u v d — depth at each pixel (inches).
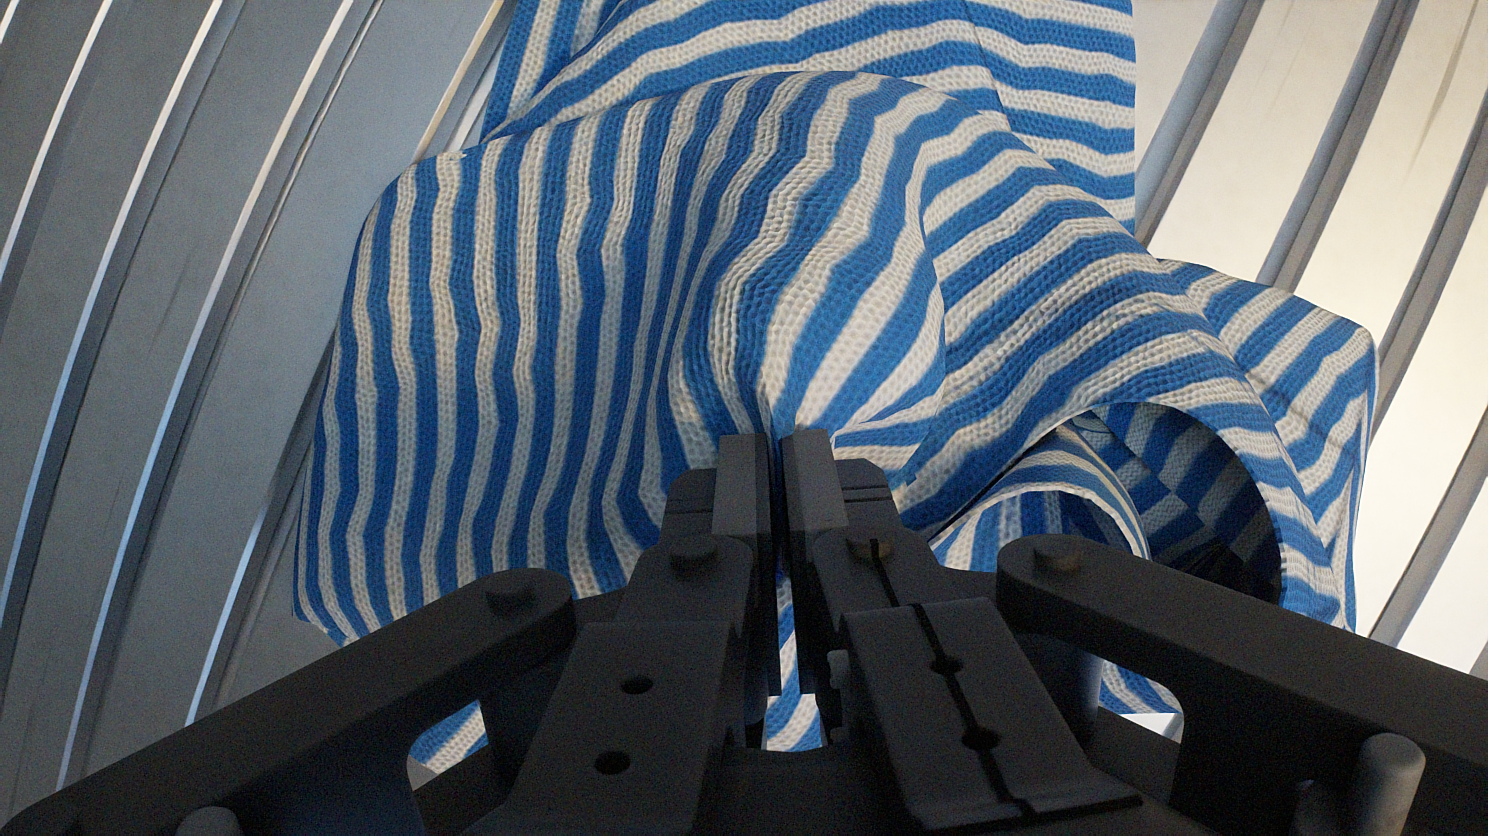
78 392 9.57
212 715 2.90
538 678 3.51
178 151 8.83
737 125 6.72
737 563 3.77
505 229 7.45
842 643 3.06
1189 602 3.15
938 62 7.49
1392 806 2.21
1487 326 7.99
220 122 8.76
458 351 7.67
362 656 3.25
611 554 6.28
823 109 6.54
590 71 7.69
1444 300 8.01
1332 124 8.36
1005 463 6.56
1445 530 8.41
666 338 6.20
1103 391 6.11
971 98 7.62
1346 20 7.79
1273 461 5.93
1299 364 7.24
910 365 5.77
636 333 6.76
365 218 8.75
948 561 6.90
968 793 2.11
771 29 7.54
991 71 7.86
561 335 7.21
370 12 8.99
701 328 5.62
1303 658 2.74
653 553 3.91
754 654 3.86
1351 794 2.33
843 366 5.59
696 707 2.54
